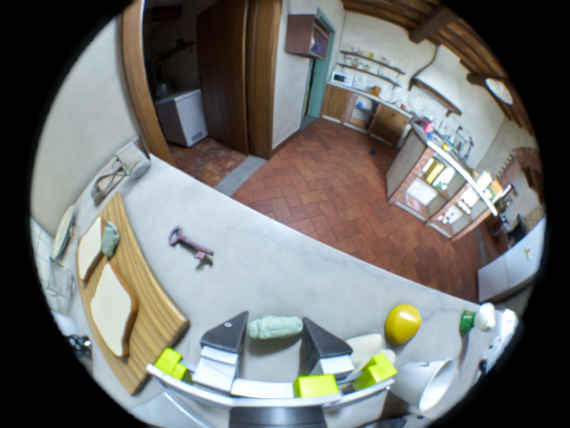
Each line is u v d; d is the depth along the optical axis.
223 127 1.649
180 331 0.088
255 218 0.194
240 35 0.609
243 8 0.354
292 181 1.539
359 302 0.137
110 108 0.167
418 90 1.619
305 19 0.511
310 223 1.253
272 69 0.891
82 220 0.118
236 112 1.336
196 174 1.500
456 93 0.858
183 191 0.210
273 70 0.909
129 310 0.069
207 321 0.111
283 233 0.185
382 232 1.257
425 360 0.064
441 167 0.888
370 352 0.082
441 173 0.927
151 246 0.146
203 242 0.165
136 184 0.210
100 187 0.153
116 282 0.080
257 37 0.636
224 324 0.084
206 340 0.058
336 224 1.271
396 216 1.400
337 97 2.403
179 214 0.183
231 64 0.894
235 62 0.862
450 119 1.512
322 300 0.139
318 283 0.151
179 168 1.552
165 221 0.173
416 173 1.079
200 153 1.758
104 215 0.136
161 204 0.189
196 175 1.490
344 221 1.297
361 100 2.588
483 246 1.189
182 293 0.123
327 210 1.354
